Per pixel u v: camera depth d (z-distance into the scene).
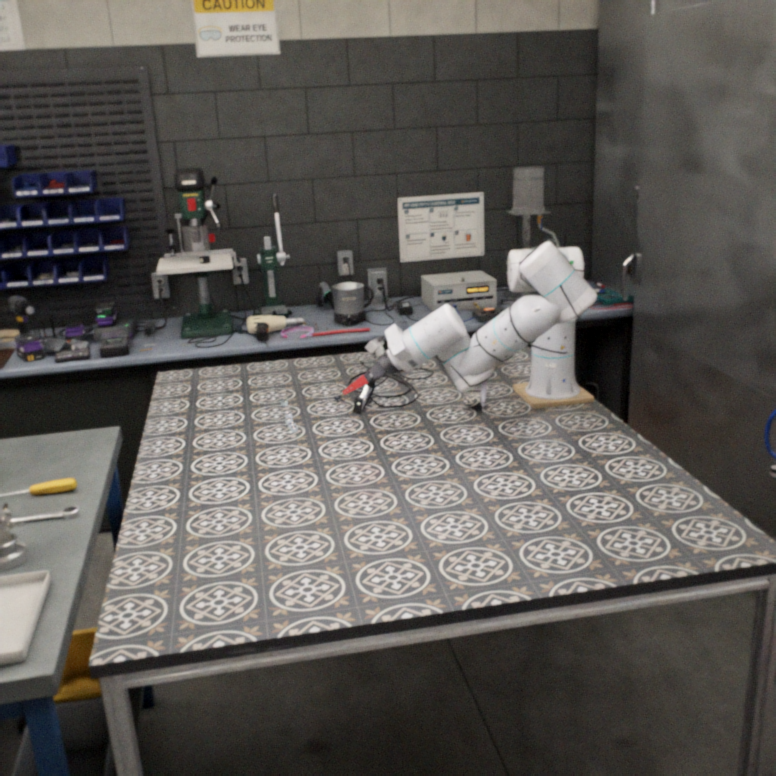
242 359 3.628
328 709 2.624
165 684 2.773
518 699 2.628
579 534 1.754
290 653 1.501
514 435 2.273
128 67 3.700
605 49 4.016
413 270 4.253
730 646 2.826
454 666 2.793
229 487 2.046
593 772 2.334
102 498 2.008
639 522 1.791
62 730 2.202
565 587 1.571
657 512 1.829
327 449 2.240
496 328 2.138
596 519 1.812
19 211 3.637
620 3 3.826
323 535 1.800
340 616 1.515
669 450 3.635
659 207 3.499
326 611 1.532
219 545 1.779
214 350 3.519
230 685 2.753
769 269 2.834
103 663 1.418
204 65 3.770
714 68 3.017
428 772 2.362
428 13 3.891
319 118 3.937
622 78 3.883
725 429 3.194
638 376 3.843
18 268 3.852
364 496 1.967
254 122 3.886
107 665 1.420
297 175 3.997
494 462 2.114
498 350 2.159
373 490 1.994
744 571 1.613
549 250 1.994
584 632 2.935
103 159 3.794
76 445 2.305
